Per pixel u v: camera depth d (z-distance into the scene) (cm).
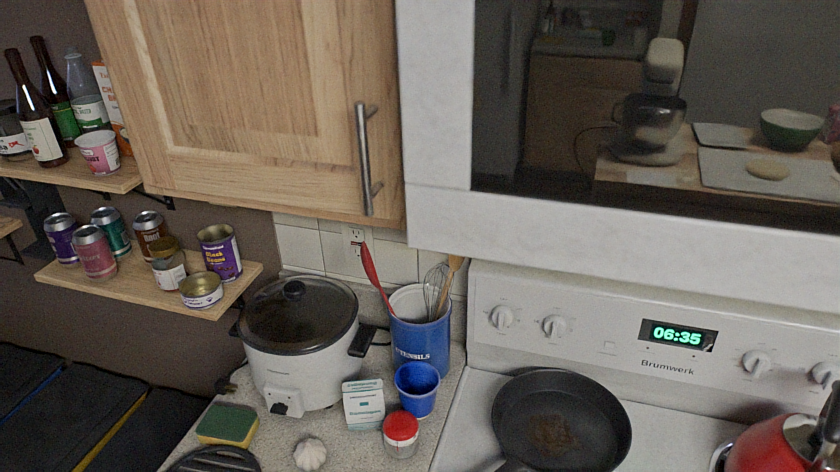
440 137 53.8
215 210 124.8
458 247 59.9
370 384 96.7
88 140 106.3
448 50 49.1
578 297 96.0
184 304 116.2
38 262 158.4
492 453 96.3
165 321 153.6
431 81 51.1
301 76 63.5
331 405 105.5
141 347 164.5
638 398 105.3
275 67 63.9
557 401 103.3
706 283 53.0
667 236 51.8
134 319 157.9
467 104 51.2
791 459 78.7
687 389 99.1
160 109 72.9
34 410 157.2
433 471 93.4
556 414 100.8
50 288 163.6
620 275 55.5
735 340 90.7
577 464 92.1
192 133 73.3
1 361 174.2
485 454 96.2
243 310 103.3
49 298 166.7
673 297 91.9
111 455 143.9
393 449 94.7
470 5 46.6
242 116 69.0
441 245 60.5
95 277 122.7
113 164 105.8
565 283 96.4
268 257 127.4
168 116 73.5
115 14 66.7
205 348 154.3
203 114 70.7
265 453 97.7
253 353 97.8
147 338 161.0
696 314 90.5
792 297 51.0
